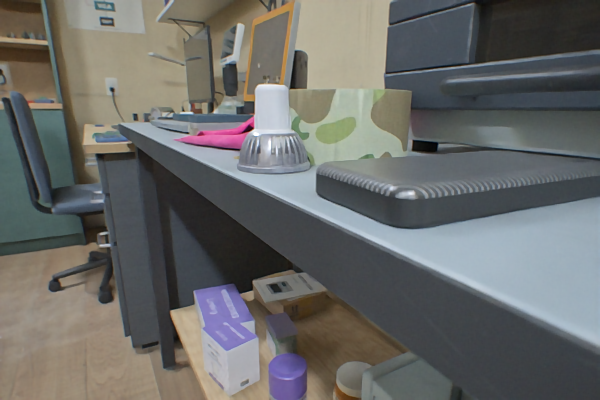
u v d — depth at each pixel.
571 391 0.071
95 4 2.360
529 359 0.077
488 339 0.085
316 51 1.234
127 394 1.116
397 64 0.322
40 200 2.132
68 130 2.384
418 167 0.160
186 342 1.008
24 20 2.196
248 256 1.422
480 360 0.088
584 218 0.142
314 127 0.262
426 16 0.289
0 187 2.027
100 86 2.480
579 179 0.163
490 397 0.087
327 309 1.178
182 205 1.251
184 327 1.077
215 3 1.820
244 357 0.822
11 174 2.037
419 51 0.299
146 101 2.637
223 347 0.800
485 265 0.099
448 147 0.406
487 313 0.084
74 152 2.498
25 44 2.077
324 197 0.169
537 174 0.151
